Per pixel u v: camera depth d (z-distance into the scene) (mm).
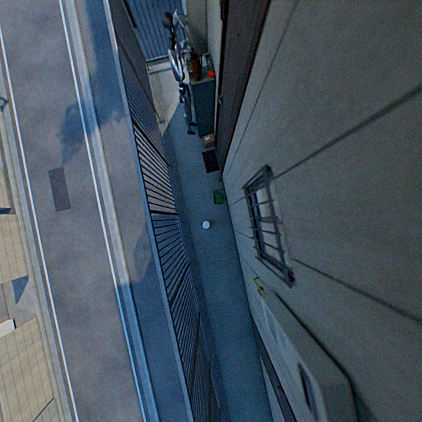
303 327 641
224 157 1835
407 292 256
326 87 325
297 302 676
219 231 2285
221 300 2282
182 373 1143
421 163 209
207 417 1586
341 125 311
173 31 1097
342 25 269
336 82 302
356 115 279
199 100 1538
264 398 2261
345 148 313
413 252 237
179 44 1086
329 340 499
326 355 507
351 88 277
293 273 659
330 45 297
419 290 239
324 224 418
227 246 2281
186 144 2301
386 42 217
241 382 2271
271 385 1772
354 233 333
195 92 1430
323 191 397
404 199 235
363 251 320
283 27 411
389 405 330
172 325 1146
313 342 564
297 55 385
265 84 564
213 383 2283
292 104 443
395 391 310
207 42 1367
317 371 466
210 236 2288
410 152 217
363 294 342
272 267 912
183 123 2303
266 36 494
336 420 423
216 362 2282
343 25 267
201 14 1168
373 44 232
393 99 223
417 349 257
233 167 1401
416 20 186
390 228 262
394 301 279
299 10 350
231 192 1785
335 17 277
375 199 277
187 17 1169
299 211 522
